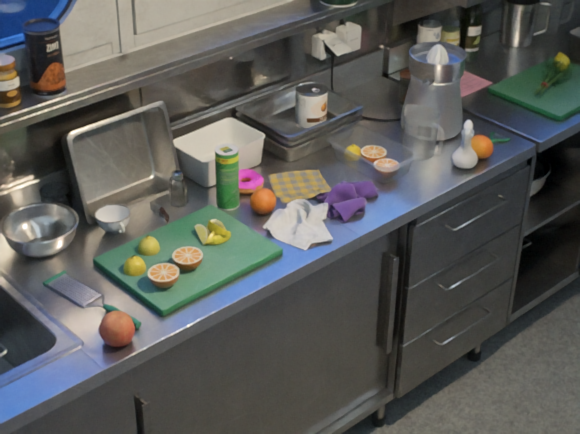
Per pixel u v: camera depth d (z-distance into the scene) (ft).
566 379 12.022
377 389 10.856
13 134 8.939
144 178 9.900
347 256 9.483
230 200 9.431
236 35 9.860
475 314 11.323
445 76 10.281
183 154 9.823
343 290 9.665
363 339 10.261
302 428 10.158
